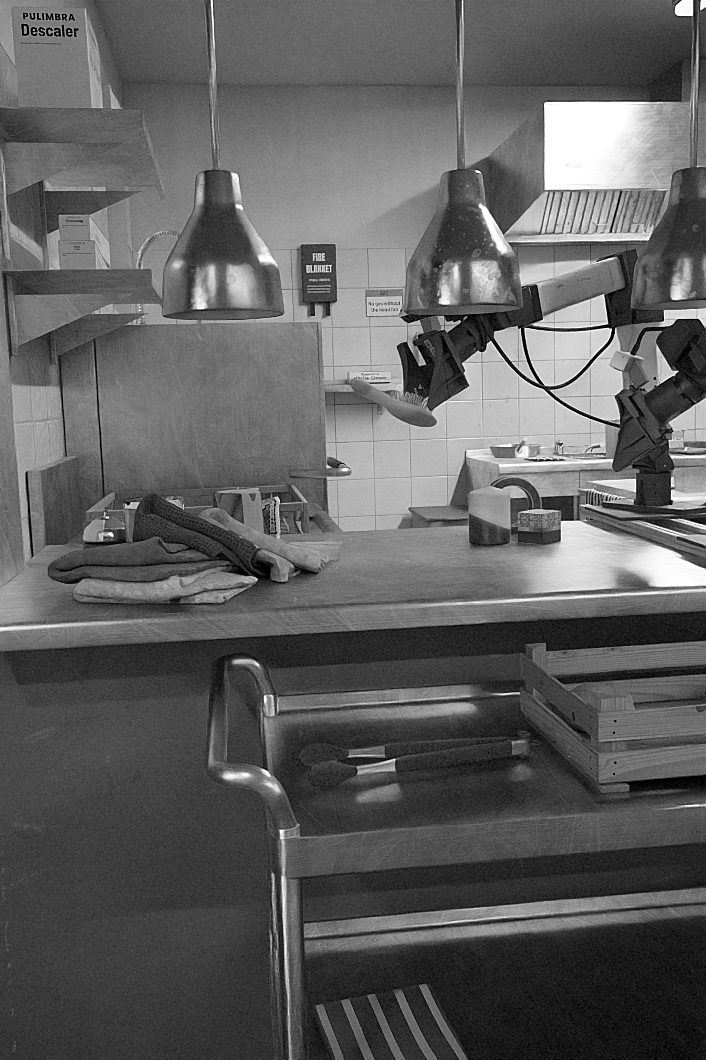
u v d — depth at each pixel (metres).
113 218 4.961
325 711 1.399
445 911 1.471
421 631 1.470
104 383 2.753
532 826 0.976
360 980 1.341
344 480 5.462
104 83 4.268
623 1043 1.200
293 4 4.141
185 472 2.809
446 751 1.162
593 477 4.920
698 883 1.575
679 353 1.546
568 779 1.130
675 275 1.517
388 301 5.369
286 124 5.201
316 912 1.502
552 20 4.412
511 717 1.349
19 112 1.996
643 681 1.356
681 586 1.304
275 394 2.814
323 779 1.120
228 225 1.442
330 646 1.456
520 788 1.108
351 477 5.464
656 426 1.566
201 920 1.482
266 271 1.452
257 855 1.480
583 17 4.392
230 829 1.470
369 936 1.447
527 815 1.037
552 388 1.810
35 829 1.435
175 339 2.762
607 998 1.287
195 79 5.054
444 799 1.084
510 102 5.328
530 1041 1.207
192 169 5.170
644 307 1.663
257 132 5.188
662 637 1.518
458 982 1.330
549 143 4.433
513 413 5.533
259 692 1.382
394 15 4.291
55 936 1.457
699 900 1.518
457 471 5.534
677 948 1.397
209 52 1.456
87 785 1.436
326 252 5.261
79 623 1.210
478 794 1.094
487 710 1.382
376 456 5.467
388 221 5.324
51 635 1.206
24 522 2.182
